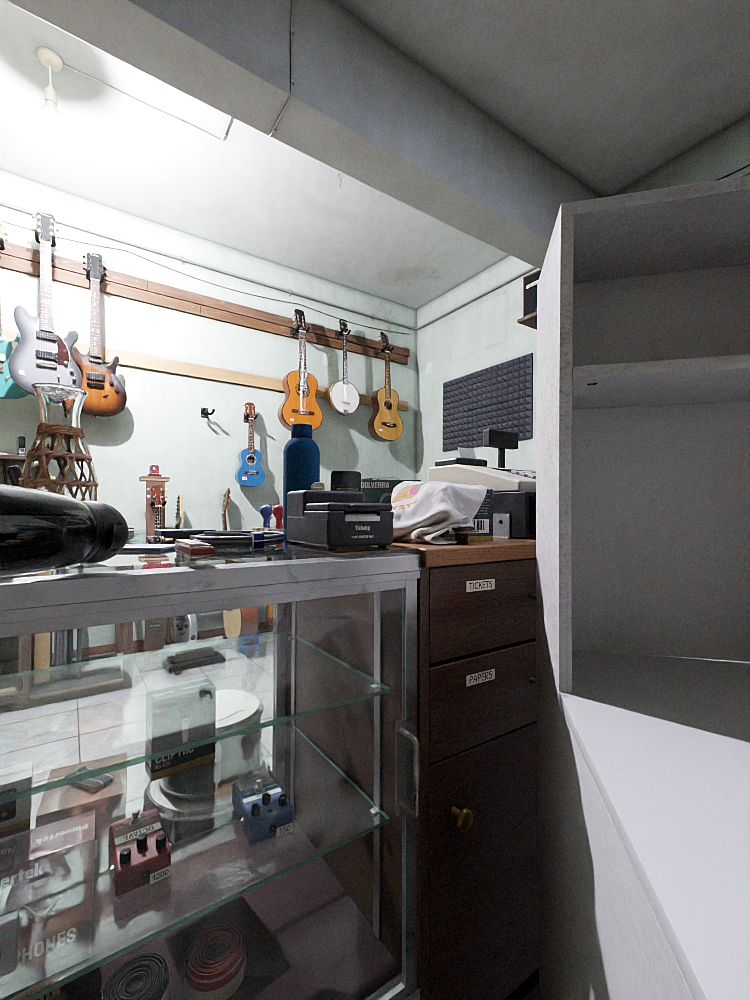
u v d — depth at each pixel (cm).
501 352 341.5
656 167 252.0
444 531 77.3
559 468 55.6
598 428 71.5
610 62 194.2
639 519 70.2
